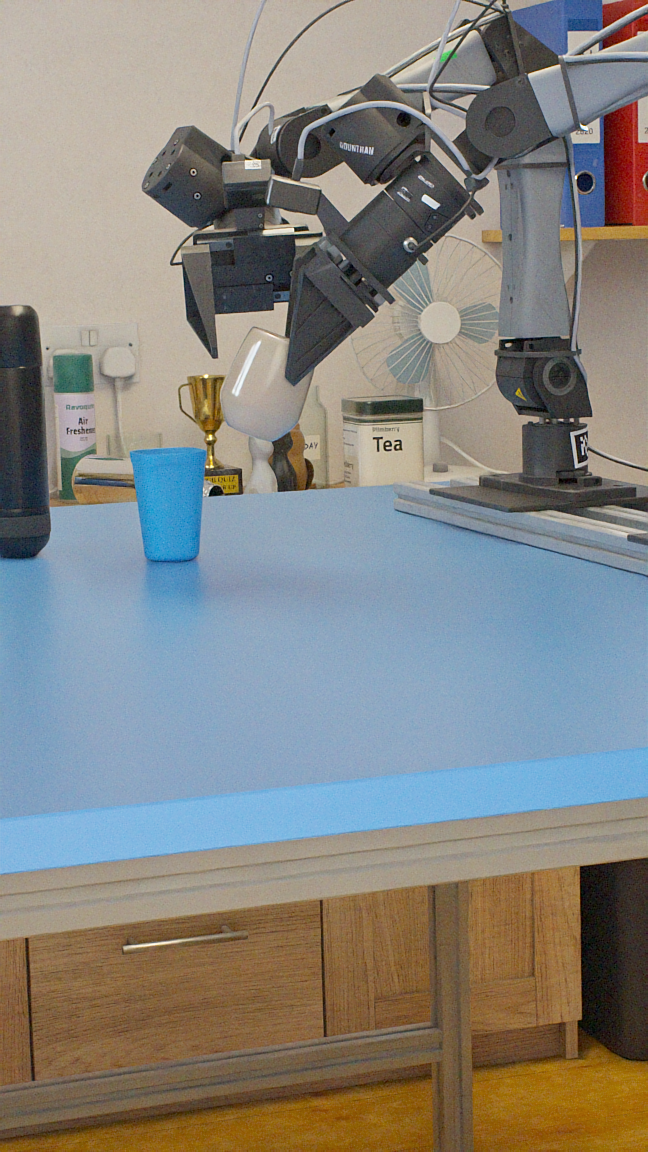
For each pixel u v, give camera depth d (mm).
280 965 3188
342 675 1595
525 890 3303
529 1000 3318
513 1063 3362
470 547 2218
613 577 2004
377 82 1938
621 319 3683
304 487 3295
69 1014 3099
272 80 3453
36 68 3340
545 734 1392
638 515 2186
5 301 3367
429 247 1961
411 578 2031
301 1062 2787
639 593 1913
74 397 3312
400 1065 2833
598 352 3677
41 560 2211
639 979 3329
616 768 1344
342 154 1958
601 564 2083
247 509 2576
